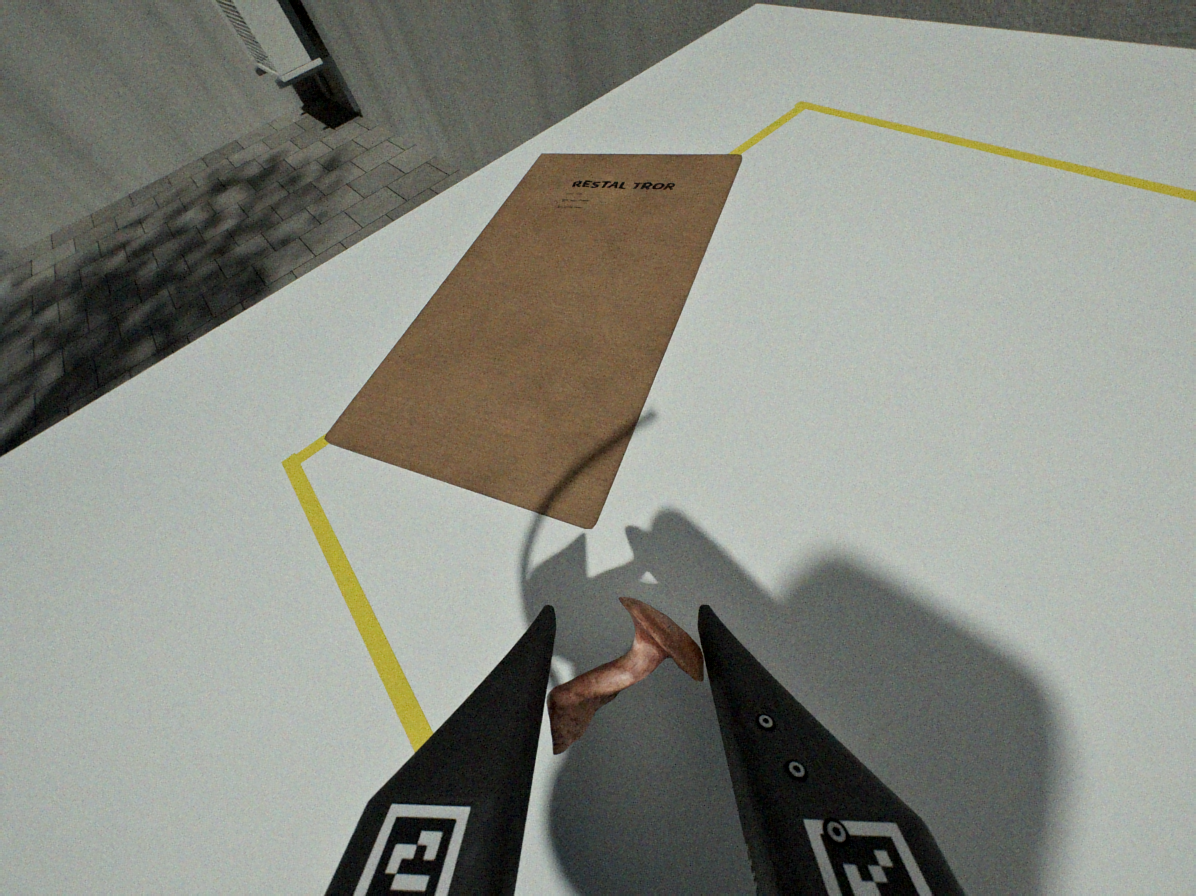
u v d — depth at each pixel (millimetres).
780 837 81
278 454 330
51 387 2028
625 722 201
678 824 179
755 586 221
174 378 405
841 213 352
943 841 163
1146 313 258
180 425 368
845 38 505
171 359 422
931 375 263
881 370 271
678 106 495
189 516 314
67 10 2551
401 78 2220
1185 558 194
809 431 259
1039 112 371
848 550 221
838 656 199
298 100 3429
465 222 451
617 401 291
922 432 246
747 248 351
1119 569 196
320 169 2747
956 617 198
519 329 345
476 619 238
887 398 261
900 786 173
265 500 309
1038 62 409
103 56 2726
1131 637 183
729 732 107
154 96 2953
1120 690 175
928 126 390
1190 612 184
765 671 118
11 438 1879
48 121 2740
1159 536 200
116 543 314
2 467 384
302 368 377
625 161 447
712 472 257
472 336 351
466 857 81
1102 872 152
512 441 290
